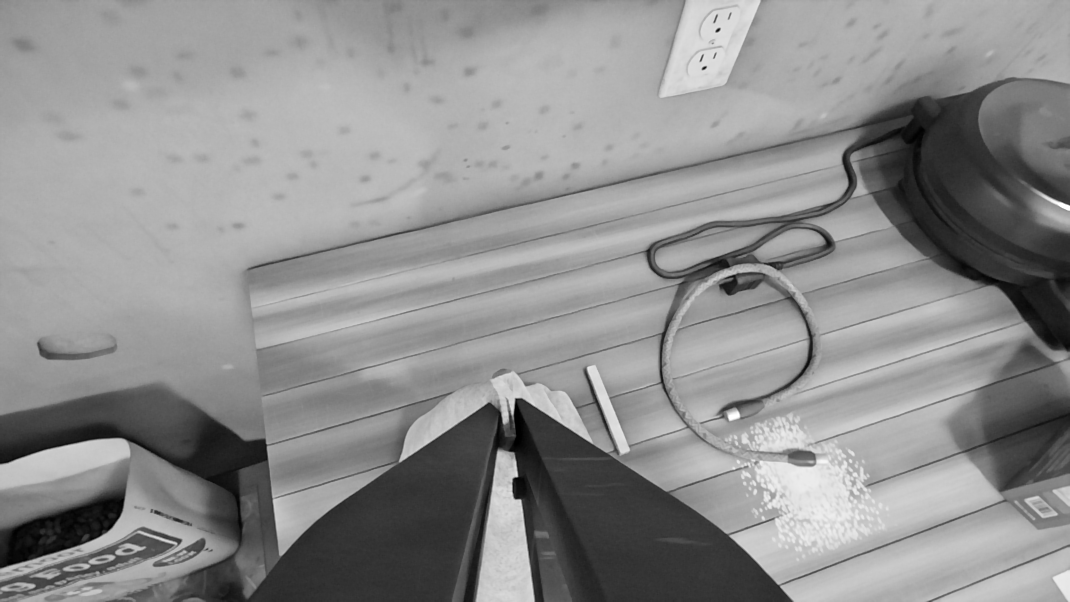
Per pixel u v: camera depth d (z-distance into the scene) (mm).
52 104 392
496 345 560
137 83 398
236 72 412
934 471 519
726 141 661
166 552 701
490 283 591
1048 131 559
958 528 497
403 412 526
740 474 511
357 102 465
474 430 107
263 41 399
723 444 515
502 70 481
